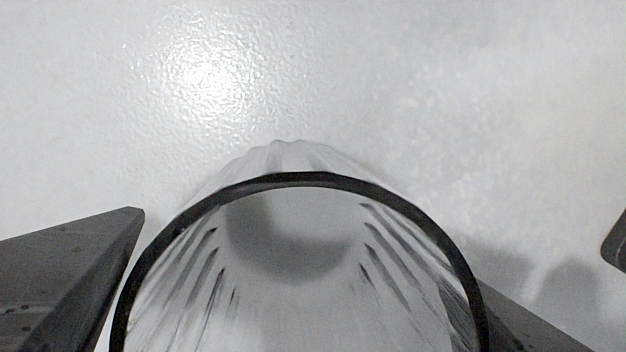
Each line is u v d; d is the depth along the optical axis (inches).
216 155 6.89
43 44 6.52
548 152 7.21
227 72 6.73
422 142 7.06
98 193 6.86
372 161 7.05
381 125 6.98
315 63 6.79
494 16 6.86
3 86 6.56
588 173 7.30
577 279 7.54
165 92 6.71
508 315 3.55
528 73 7.01
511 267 7.44
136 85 6.68
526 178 7.24
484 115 7.06
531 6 6.87
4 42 6.48
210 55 6.68
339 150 7.00
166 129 6.79
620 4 6.95
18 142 6.68
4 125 6.64
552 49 6.99
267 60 6.74
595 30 6.99
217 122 6.82
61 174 6.78
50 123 6.67
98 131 6.73
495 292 3.95
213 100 6.77
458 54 6.91
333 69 6.82
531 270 7.47
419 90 6.94
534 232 7.38
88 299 2.77
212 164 6.90
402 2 6.75
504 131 7.12
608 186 7.35
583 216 7.39
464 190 7.21
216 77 6.73
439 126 7.04
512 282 7.48
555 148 7.21
